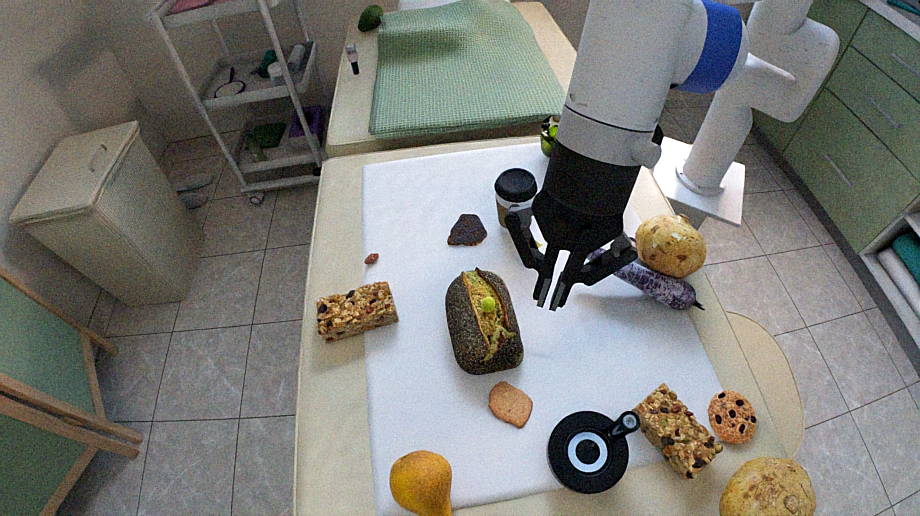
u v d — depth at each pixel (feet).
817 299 4.461
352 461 1.569
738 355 1.812
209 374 4.027
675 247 1.796
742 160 6.015
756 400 1.672
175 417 3.719
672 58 0.844
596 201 1.028
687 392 1.710
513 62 3.271
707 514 1.398
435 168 2.594
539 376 1.784
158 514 3.125
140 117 5.396
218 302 4.574
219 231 5.246
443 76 3.144
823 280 4.626
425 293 2.049
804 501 1.177
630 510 1.434
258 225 5.296
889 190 3.874
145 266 3.905
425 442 1.617
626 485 1.494
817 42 1.683
